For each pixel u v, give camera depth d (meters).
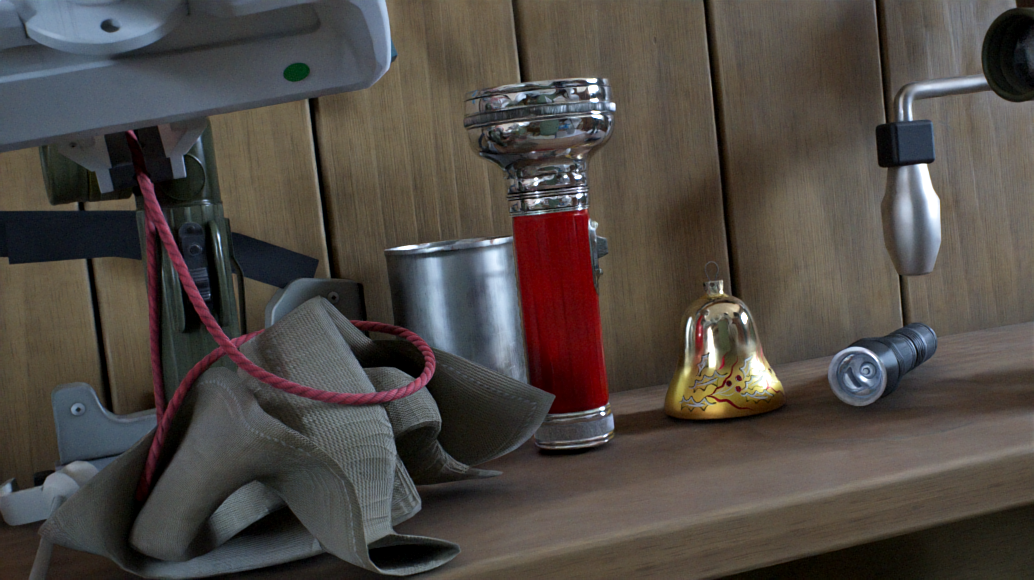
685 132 0.844
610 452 0.644
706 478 0.568
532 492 0.576
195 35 0.445
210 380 0.518
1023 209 0.946
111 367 0.720
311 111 0.766
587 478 0.592
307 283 0.701
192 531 0.451
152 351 0.580
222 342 0.486
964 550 0.924
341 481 0.446
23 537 0.595
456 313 0.701
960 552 0.923
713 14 0.847
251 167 0.743
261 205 0.746
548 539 0.497
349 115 0.763
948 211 0.922
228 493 0.451
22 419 0.705
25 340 0.703
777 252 0.872
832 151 0.885
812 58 0.876
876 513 0.536
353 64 0.483
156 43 0.441
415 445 0.561
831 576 0.884
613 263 0.829
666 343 0.846
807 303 0.883
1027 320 0.952
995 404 0.660
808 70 0.875
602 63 0.820
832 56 0.881
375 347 0.558
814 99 0.878
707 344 0.696
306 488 0.465
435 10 0.779
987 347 0.845
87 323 0.715
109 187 0.505
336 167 0.761
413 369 0.583
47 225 0.650
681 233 0.846
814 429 0.646
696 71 0.845
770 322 0.873
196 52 0.448
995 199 0.936
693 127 0.846
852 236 0.894
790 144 0.872
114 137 0.504
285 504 0.515
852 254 0.894
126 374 0.723
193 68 0.454
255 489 0.511
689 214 0.848
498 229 0.800
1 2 0.401
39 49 0.423
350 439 0.485
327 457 0.440
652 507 0.528
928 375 0.765
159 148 0.505
